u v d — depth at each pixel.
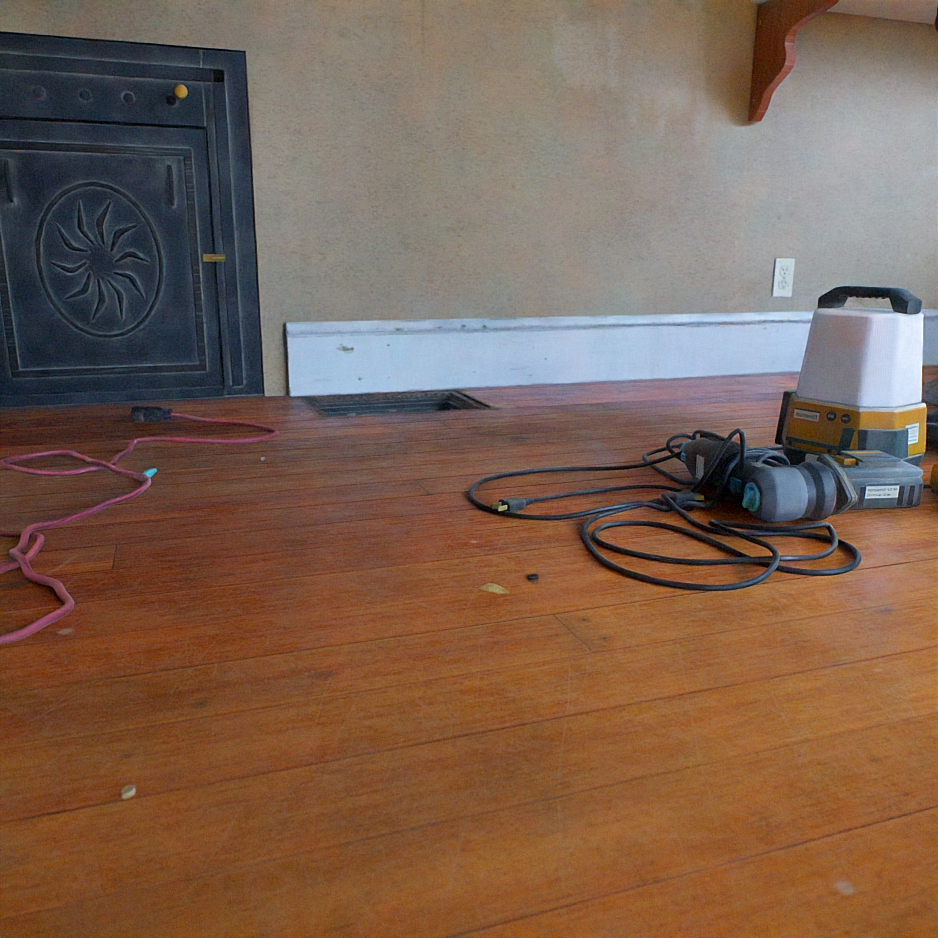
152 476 1.360
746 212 2.437
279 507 1.200
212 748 0.619
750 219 2.447
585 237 2.291
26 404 1.934
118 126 1.848
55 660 0.750
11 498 1.235
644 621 0.837
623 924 0.460
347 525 1.124
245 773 0.590
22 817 0.543
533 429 1.739
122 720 0.655
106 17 1.805
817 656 0.767
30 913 0.465
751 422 1.825
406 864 0.503
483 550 1.033
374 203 2.084
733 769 0.598
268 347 2.084
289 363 2.088
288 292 2.068
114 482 1.324
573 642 0.791
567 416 1.878
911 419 1.295
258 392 2.104
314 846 0.518
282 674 0.728
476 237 2.191
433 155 2.104
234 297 2.025
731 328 2.490
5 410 1.906
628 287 2.370
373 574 0.955
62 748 0.618
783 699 0.692
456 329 2.208
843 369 1.294
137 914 0.464
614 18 2.171
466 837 0.527
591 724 0.654
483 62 2.089
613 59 2.197
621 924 0.460
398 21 2.001
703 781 0.584
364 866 0.502
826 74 2.414
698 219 2.391
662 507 1.178
